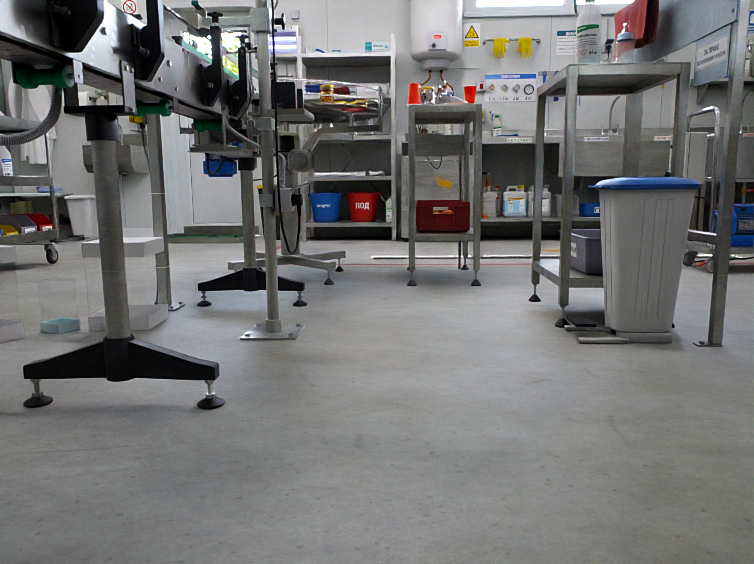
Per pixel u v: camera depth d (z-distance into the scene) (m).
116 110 1.244
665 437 1.168
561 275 2.044
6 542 0.843
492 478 1.012
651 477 1.011
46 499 0.958
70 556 0.809
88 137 1.259
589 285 2.045
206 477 1.025
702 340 1.881
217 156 2.472
